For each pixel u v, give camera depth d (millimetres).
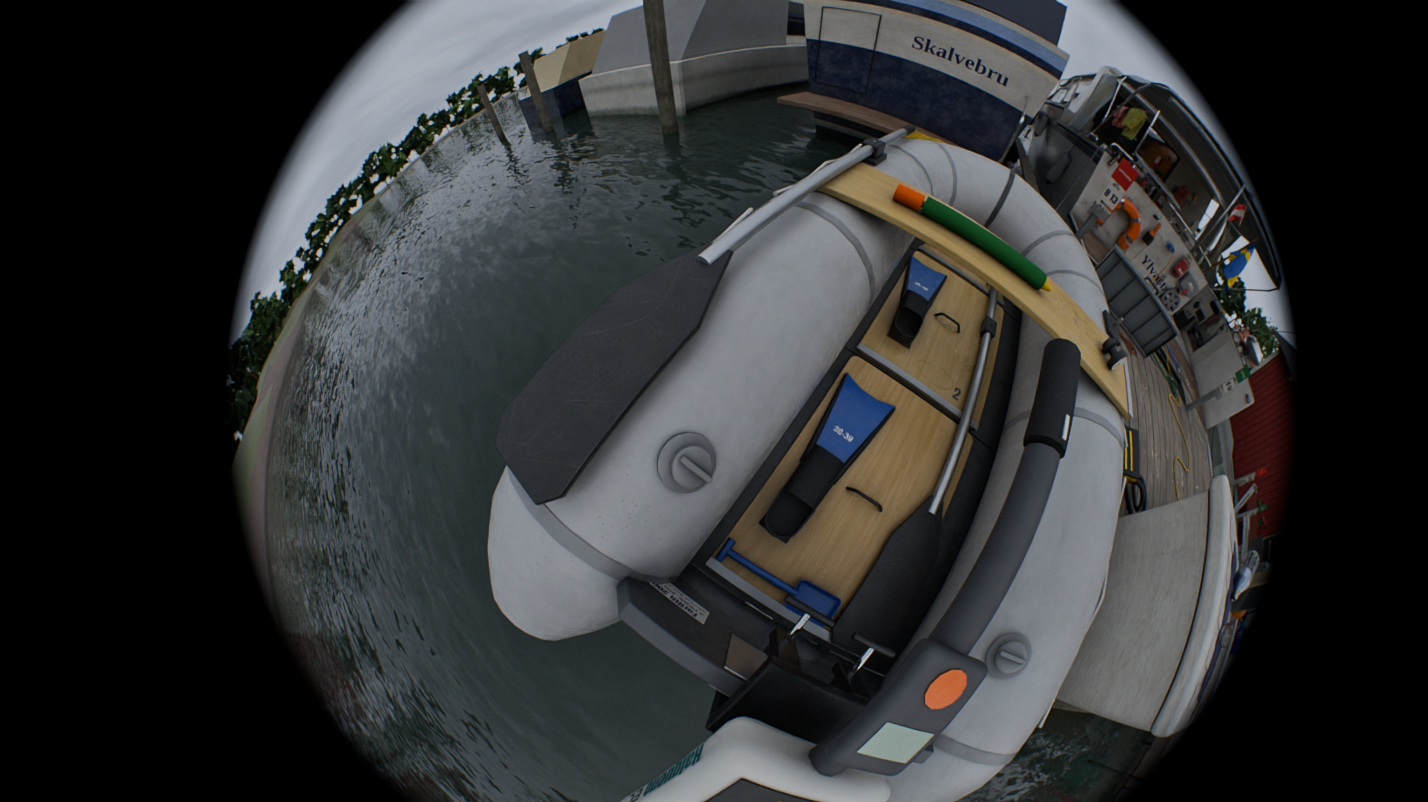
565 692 687
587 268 1462
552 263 1496
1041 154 2366
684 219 1616
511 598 267
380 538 754
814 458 600
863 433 646
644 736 647
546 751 507
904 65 1279
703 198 1712
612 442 312
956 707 103
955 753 168
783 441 655
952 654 121
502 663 682
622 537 302
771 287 402
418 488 934
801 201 481
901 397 688
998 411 695
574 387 289
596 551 285
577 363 300
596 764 533
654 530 326
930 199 424
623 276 1428
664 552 341
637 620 246
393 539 782
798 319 417
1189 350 1037
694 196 1724
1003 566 140
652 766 576
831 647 490
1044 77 615
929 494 602
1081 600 223
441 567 804
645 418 326
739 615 429
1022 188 642
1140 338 852
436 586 756
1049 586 263
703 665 231
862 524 580
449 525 896
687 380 347
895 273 863
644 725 672
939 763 168
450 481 978
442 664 568
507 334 1296
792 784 98
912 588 510
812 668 351
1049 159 2015
